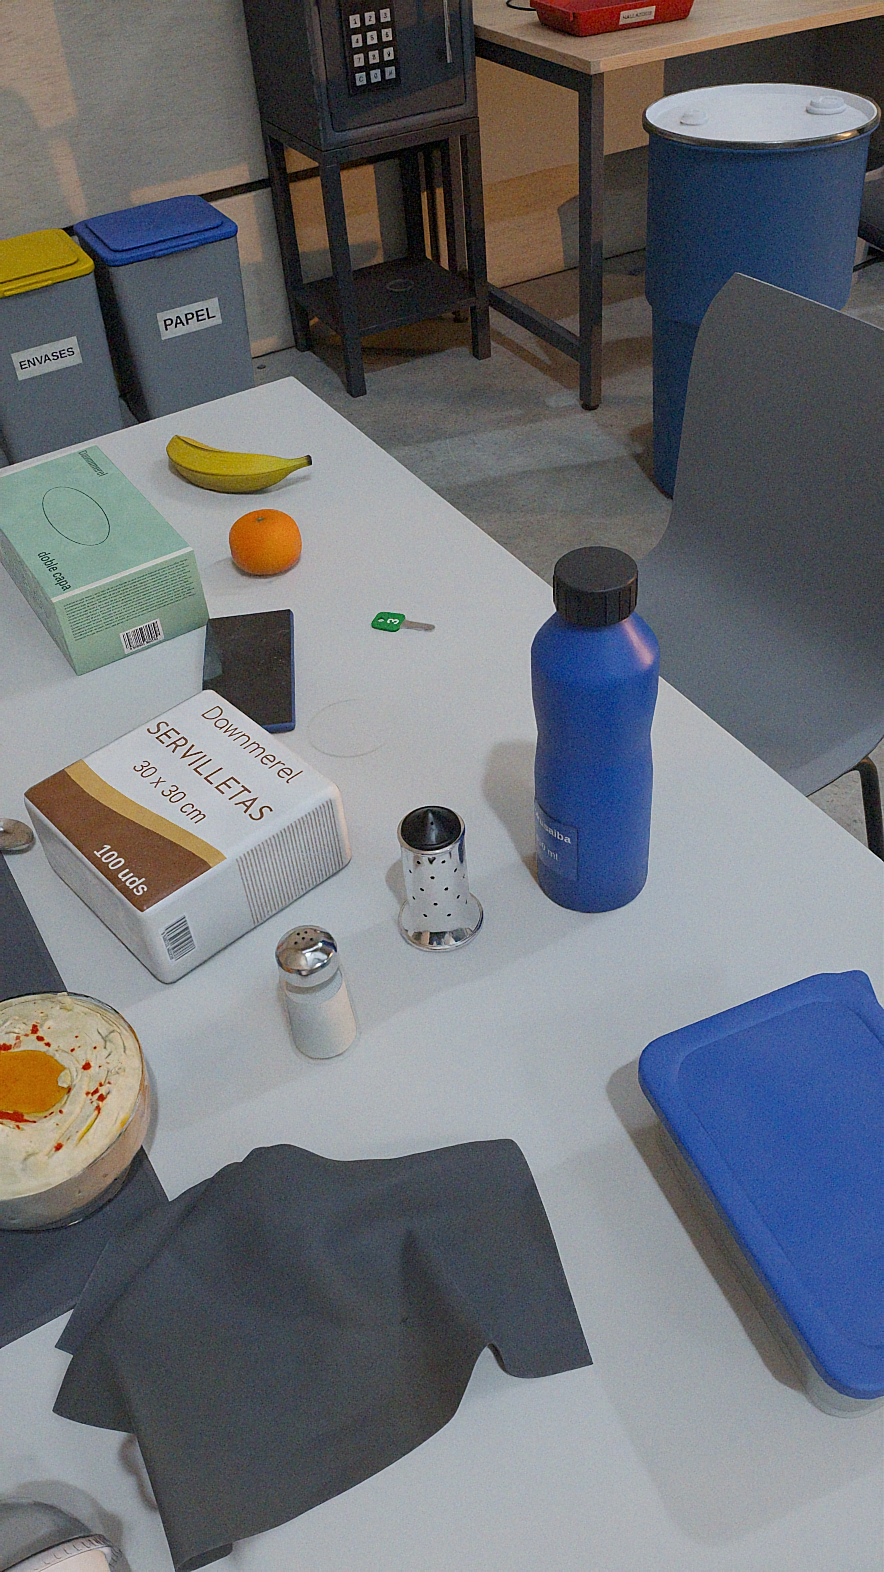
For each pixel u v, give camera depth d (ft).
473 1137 2.181
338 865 2.643
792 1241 1.774
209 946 2.485
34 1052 2.043
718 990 2.372
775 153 6.492
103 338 8.652
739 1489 1.732
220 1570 1.705
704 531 4.910
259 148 9.469
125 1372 1.819
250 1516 1.731
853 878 2.551
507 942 2.498
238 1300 1.970
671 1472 1.756
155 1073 2.330
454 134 8.879
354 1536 1.726
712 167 6.666
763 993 2.359
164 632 3.326
